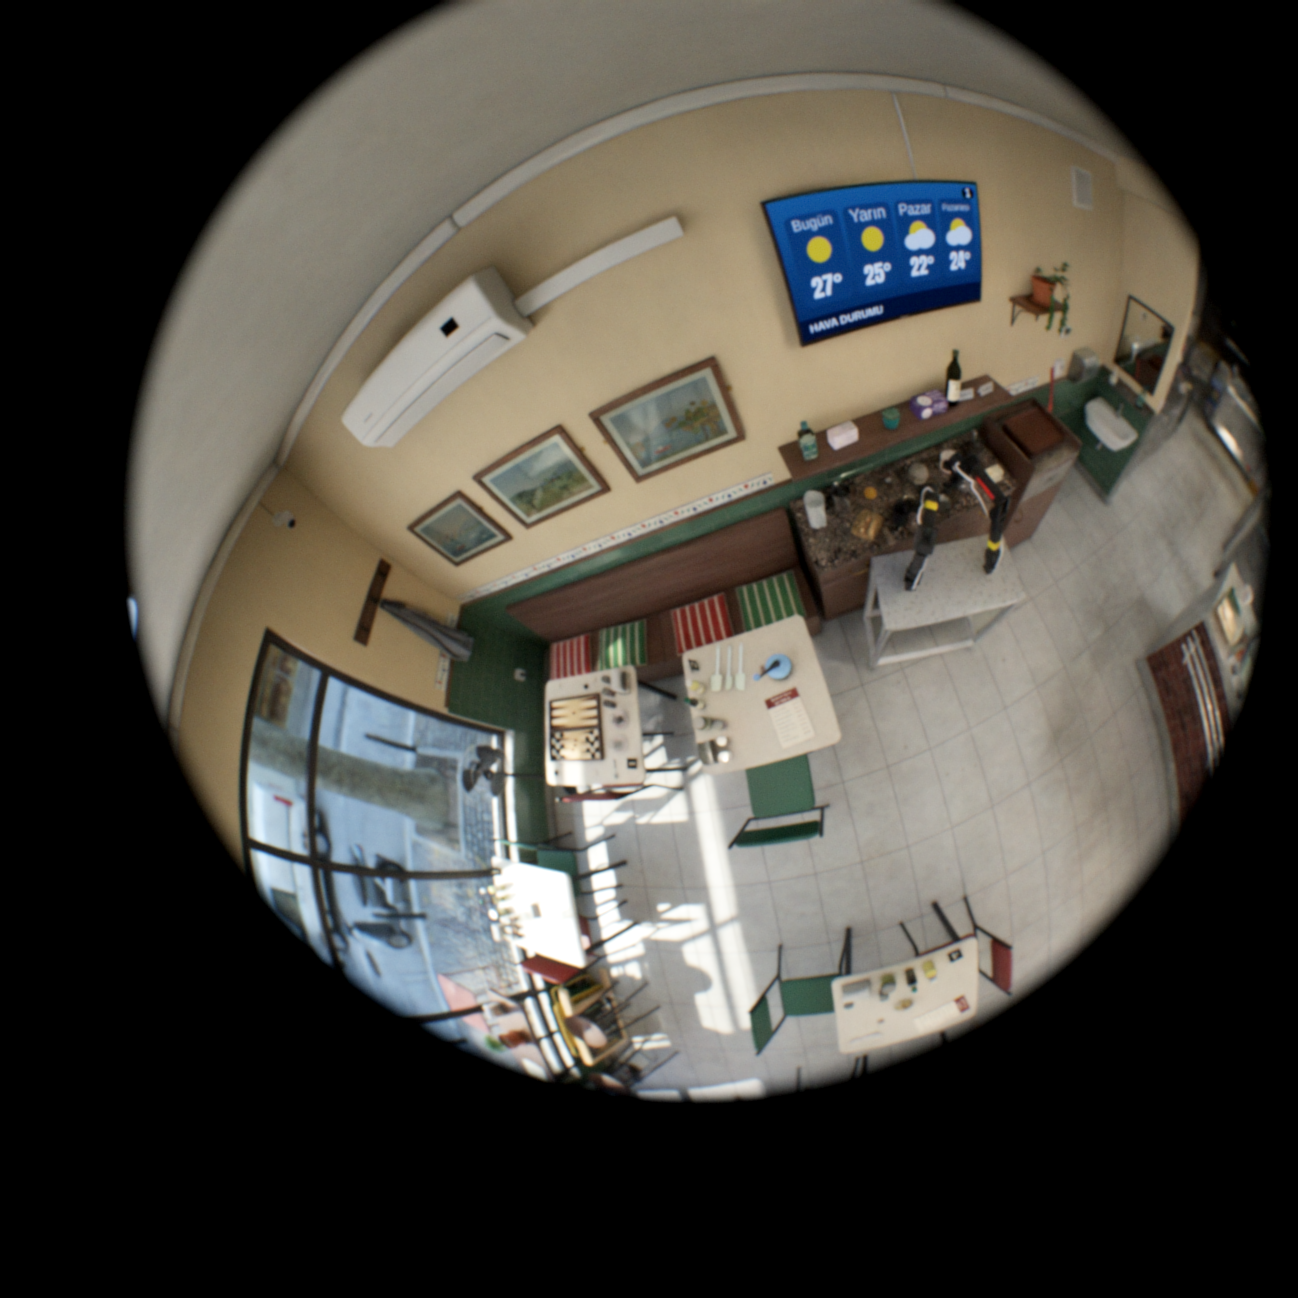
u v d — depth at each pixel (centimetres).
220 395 18.8
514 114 29.5
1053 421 141.5
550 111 35.4
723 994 80.8
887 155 65.2
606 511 180.1
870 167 70.2
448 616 210.4
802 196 75.7
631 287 101.4
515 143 43.2
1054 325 113.5
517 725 228.7
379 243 43.6
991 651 174.3
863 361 134.4
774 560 223.4
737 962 101.0
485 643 236.7
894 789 152.9
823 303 105.6
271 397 48.2
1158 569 111.9
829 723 138.6
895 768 161.1
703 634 219.6
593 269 89.5
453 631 194.7
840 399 148.8
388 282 69.4
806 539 184.3
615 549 203.3
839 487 180.6
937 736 161.2
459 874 108.4
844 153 67.1
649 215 83.1
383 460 125.6
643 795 204.7
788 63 35.1
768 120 59.2
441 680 181.2
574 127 50.5
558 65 19.2
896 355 132.7
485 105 21.3
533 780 212.2
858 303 105.9
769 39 22.3
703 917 132.4
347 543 143.8
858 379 141.3
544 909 105.3
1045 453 137.5
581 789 216.7
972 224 75.5
